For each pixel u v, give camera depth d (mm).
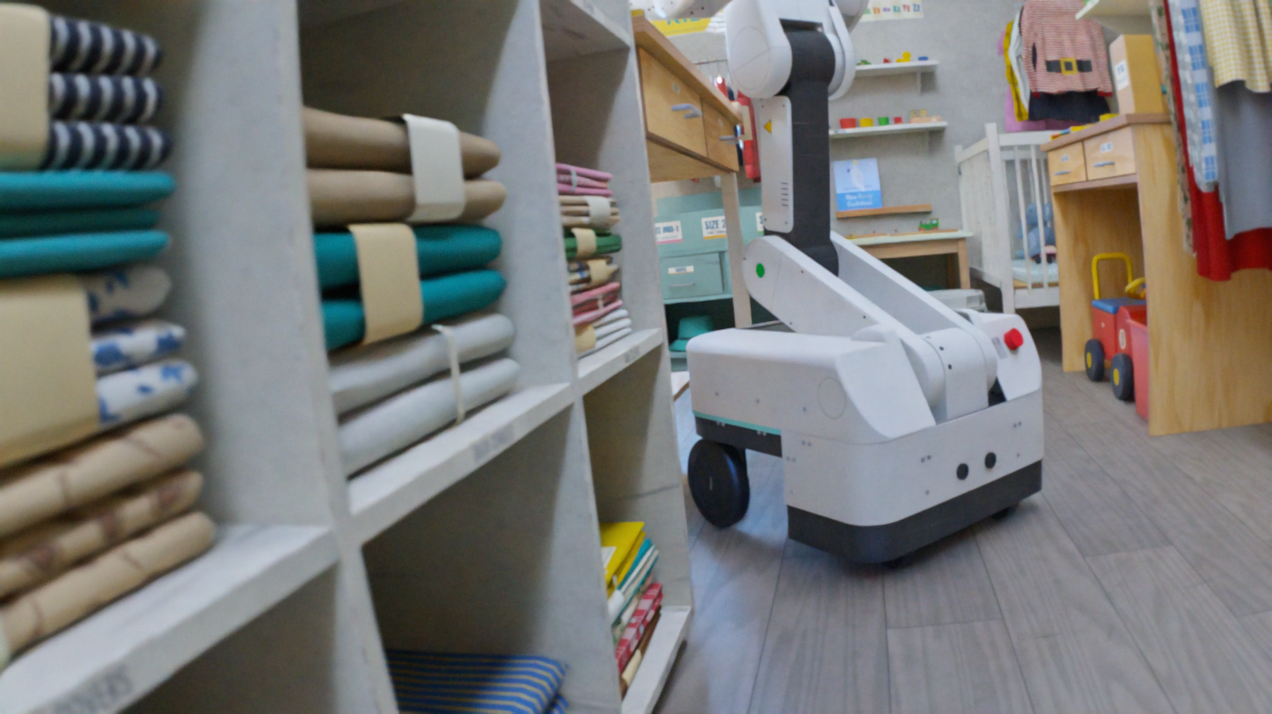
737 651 1195
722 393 1621
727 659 1174
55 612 264
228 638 438
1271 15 1260
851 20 1723
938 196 3941
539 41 750
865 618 1237
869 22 3878
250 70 377
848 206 4015
